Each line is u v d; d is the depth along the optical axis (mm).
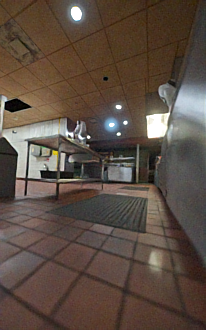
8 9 1690
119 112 4276
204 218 335
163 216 1147
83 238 687
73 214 1081
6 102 3948
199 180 375
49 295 357
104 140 7610
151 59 2318
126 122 5024
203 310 334
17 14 1741
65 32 1937
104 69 2577
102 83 2969
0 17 1782
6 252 540
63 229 788
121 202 1670
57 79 2903
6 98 3671
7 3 1631
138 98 3476
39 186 3326
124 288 390
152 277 437
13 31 1959
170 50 2141
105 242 655
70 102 3806
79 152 2701
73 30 1905
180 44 2039
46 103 3916
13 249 563
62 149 2453
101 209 1279
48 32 1945
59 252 561
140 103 3706
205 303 353
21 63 2515
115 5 1607
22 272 435
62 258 517
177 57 2260
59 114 4600
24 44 2171
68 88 3191
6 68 2656
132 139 6925
